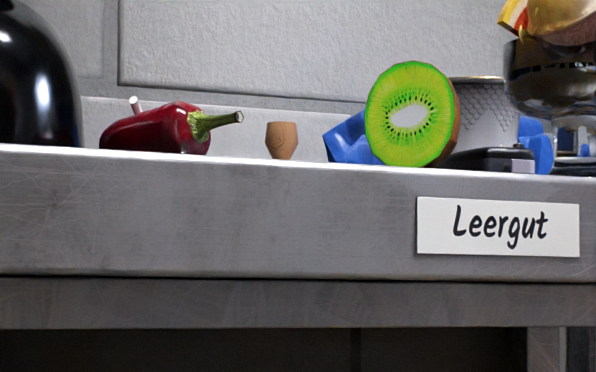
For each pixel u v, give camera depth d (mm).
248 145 1268
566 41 819
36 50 742
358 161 1065
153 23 1230
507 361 1354
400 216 730
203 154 734
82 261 648
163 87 1233
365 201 721
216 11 1260
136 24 1223
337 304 723
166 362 1217
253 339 1258
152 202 666
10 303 643
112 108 1209
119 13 1217
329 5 1316
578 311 796
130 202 661
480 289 766
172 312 680
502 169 788
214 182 682
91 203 652
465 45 1387
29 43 740
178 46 1240
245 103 1270
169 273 669
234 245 685
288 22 1294
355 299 728
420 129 773
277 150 1104
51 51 754
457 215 746
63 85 756
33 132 729
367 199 722
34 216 639
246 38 1273
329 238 710
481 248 752
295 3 1299
